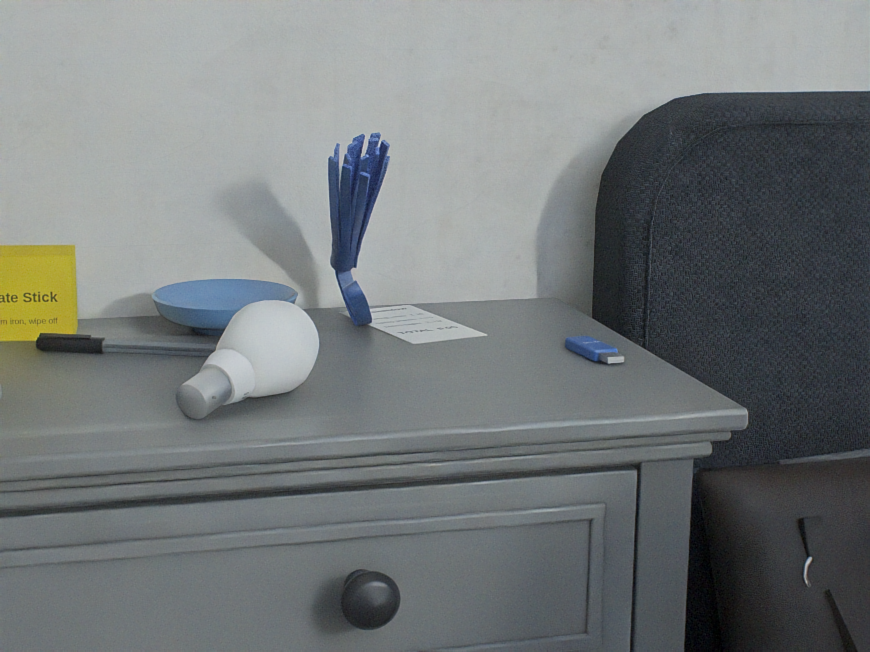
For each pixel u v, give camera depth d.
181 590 0.973
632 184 1.248
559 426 0.991
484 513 1.011
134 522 0.957
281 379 1.012
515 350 1.156
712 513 1.235
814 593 1.206
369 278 1.303
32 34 1.199
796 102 1.269
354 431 0.964
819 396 1.316
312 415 0.994
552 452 1.005
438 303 1.299
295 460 0.954
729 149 1.252
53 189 1.225
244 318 1.015
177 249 1.259
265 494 0.981
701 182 1.251
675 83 1.337
